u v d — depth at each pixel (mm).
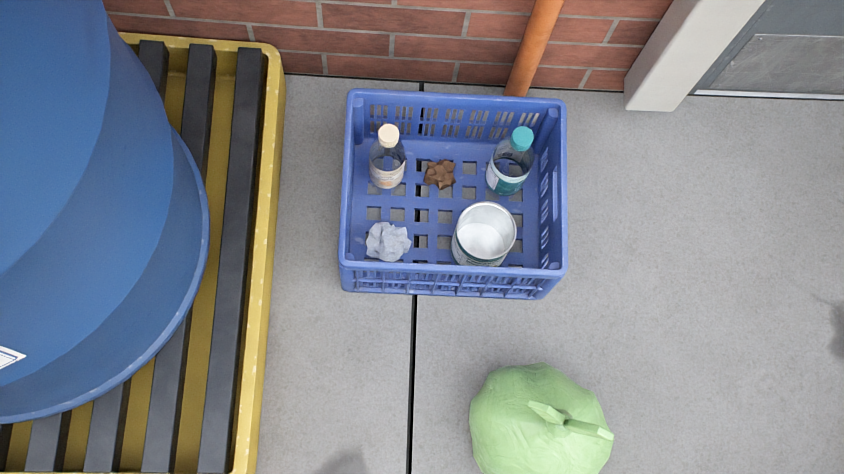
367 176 1601
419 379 1521
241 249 1419
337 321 1539
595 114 1676
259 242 1445
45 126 770
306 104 1644
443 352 1536
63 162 824
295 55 1591
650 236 1617
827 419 1548
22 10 695
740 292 1599
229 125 1602
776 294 1602
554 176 1489
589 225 1616
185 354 1393
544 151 1578
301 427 1487
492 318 1558
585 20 1447
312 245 1573
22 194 782
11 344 982
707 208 1639
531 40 1408
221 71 1608
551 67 1605
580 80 1653
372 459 1480
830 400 1557
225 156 1586
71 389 1261
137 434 1449
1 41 671
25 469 1312
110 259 1024
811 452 1531
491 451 1337
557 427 1234
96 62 858
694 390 1546
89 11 866
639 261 1603
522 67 1495
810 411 1550
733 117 1691
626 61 1578
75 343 1081
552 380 1353
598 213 1623
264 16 1466
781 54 1554
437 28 1483
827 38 1501
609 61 1579
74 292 992
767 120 1693
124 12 1476
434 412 1507
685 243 1618
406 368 1524
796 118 1698
